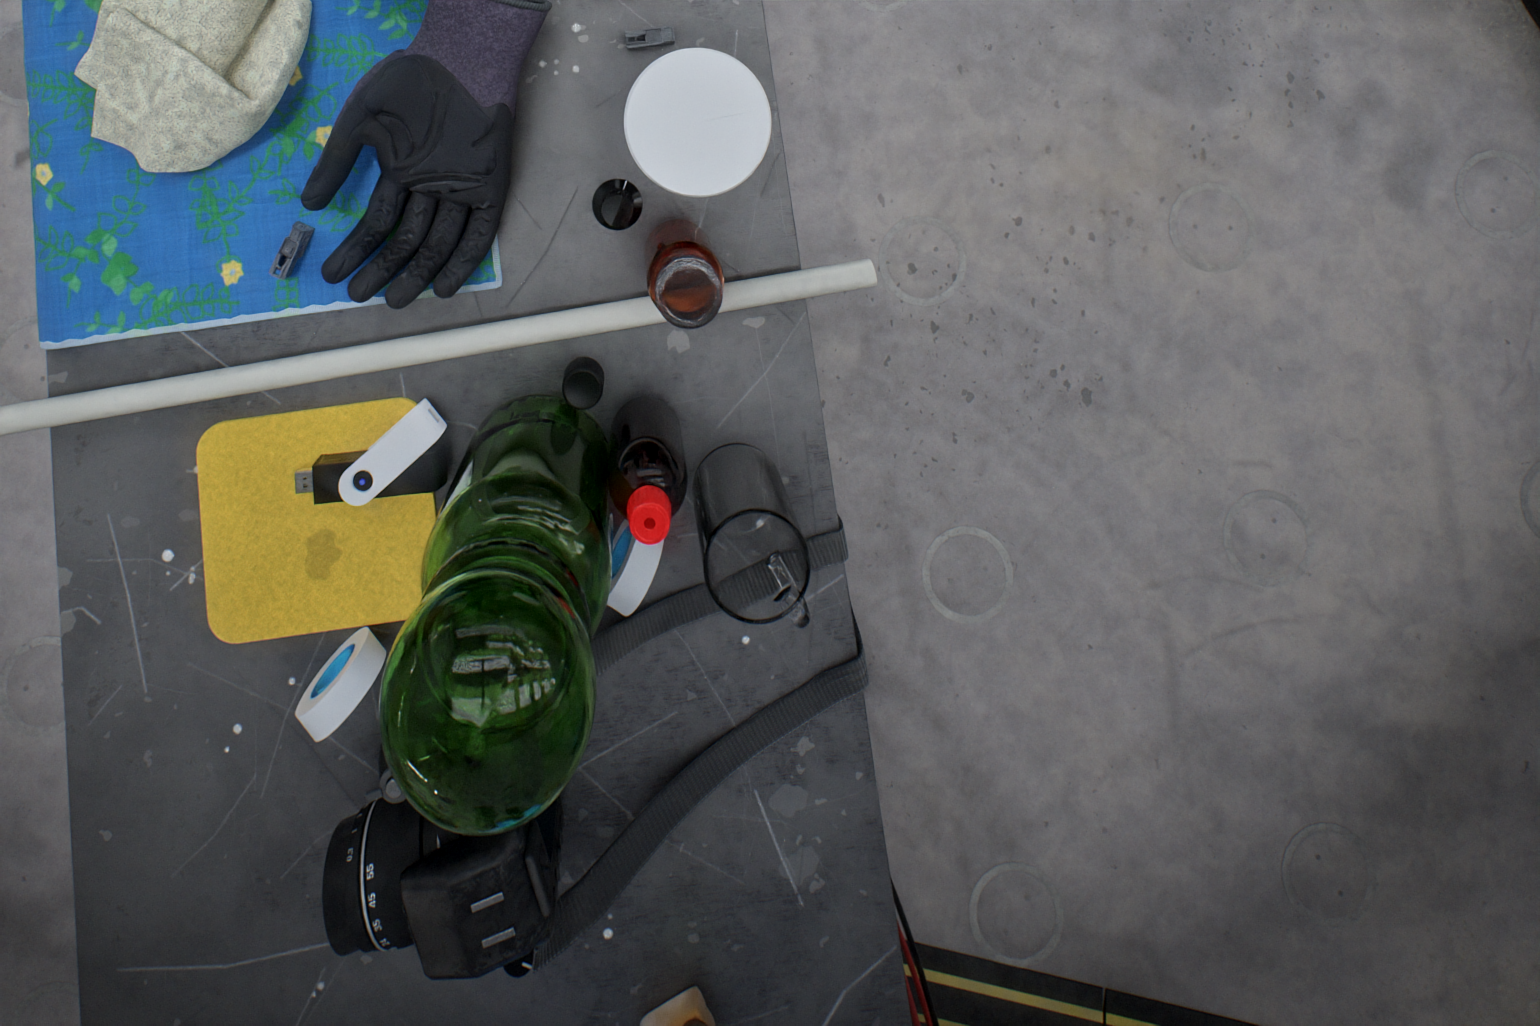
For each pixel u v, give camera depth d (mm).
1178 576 1218
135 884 513
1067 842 1179
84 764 520
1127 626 1210
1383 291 1263
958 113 1289
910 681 1201
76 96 559
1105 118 1289
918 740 1193
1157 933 1167
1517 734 1197
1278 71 1298
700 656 528
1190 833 1181
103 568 533
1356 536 1225
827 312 1257
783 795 520
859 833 518
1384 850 1180
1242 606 1214
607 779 520
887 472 1232
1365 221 1274
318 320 550
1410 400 1246
